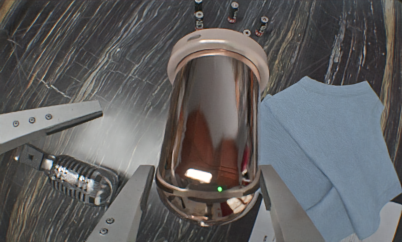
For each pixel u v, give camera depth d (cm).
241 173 11.8
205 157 11.7
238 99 13.5
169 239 38.6
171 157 12.3
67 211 38.7
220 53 14.7
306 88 43.1
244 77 14.4
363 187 39.1
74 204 39.0
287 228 9.7
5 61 43.2
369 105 43.0
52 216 38.5
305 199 39.9
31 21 44.9
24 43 44.0
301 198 39.9
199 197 11.4
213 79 13.8
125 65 43.4
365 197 38.7
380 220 39.6
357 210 37.5
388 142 42.3
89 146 40.8
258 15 45.9
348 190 37.5
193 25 45.1
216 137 12.1
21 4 45.9
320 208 37.9
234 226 39.2
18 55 43.5
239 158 12.0
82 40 44.1
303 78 43.4
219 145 12.0
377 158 41.0
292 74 43.9
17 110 41.5
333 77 44.1
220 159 11.7
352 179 38.8
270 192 12.0
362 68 44.7
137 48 44.0
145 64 43.5
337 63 44.7
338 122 41.5
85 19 45.0
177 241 38.6
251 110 13.8
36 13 45.3
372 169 41.1
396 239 38.9
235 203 11.7
